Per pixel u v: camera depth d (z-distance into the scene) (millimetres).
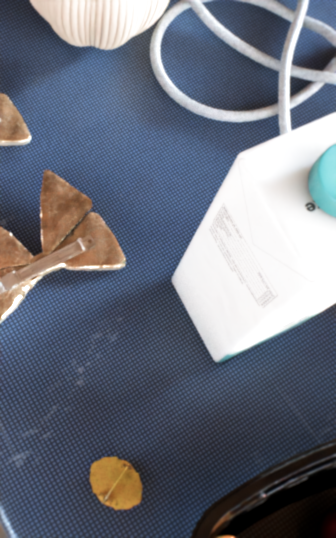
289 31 536
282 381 453
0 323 457
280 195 290
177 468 430
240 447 437
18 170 500
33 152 506
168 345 458
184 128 519
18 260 465
